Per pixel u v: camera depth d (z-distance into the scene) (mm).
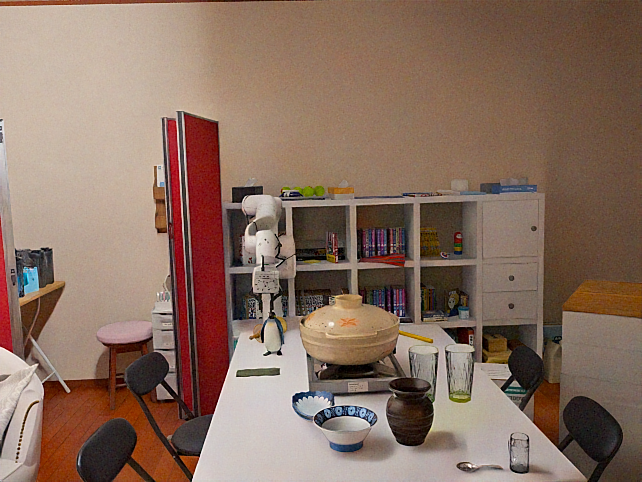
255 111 3597
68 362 3715
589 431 1503
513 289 3489
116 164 3591
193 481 1193
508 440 1332
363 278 3734
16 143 3548
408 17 3579
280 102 3599
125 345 3322
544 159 3720
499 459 1246
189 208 2761
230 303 3411
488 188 3562
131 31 3508
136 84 3544
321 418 1352
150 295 3693
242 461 1272
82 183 3594
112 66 3525
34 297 3179
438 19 3589
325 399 1530
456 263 3451
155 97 3558
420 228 3584
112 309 3691
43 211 3601
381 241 3570
